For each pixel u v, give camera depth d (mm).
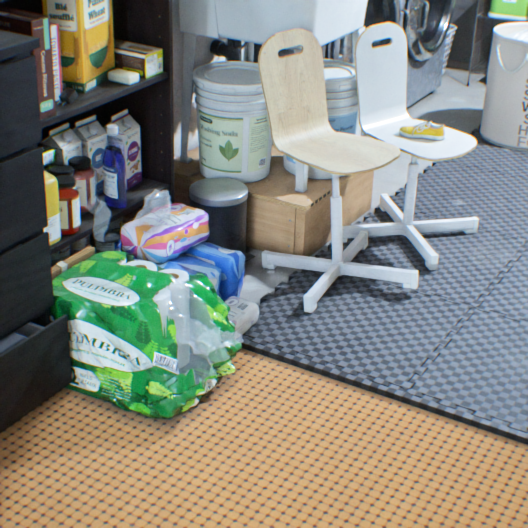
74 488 2459
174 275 2879
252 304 3124
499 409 2785
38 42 2364
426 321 3208
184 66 3675
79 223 3020
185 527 2348
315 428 2710
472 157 4549
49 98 2765
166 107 3267
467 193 4169
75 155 3171
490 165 4466
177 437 2655
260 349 3028
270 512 2404
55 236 2940
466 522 2395
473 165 4460
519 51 4488
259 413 2763
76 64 2952
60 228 2964
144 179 3416
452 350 3056
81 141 3194
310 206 3532
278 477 2521
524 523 2399
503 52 4545
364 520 2390
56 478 2490
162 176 3388
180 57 3742
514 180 4315
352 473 2545
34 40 2351
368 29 3529
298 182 3606
